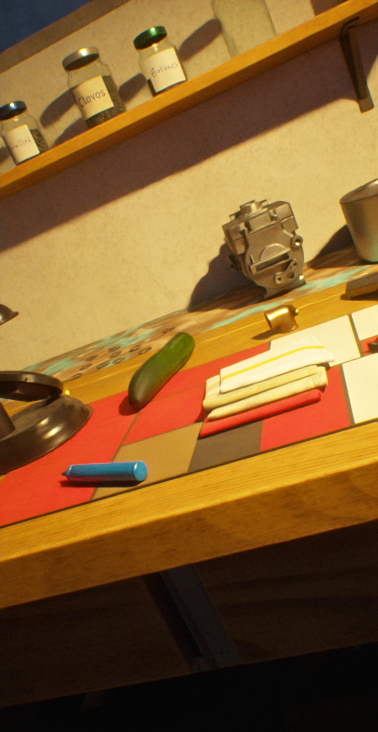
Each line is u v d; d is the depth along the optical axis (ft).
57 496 1.814
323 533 1.503
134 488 1.649
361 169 3.347
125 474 1.660
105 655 1.790
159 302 3.840
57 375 3.470
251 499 1.397
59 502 1.767
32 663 1.858
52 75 3.459
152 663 1.767
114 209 3.676
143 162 3.544
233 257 3.336
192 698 3.012
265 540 1.431
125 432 2.090
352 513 1.362
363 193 3.121
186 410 2.042
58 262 3.864
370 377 1.681
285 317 2.396
